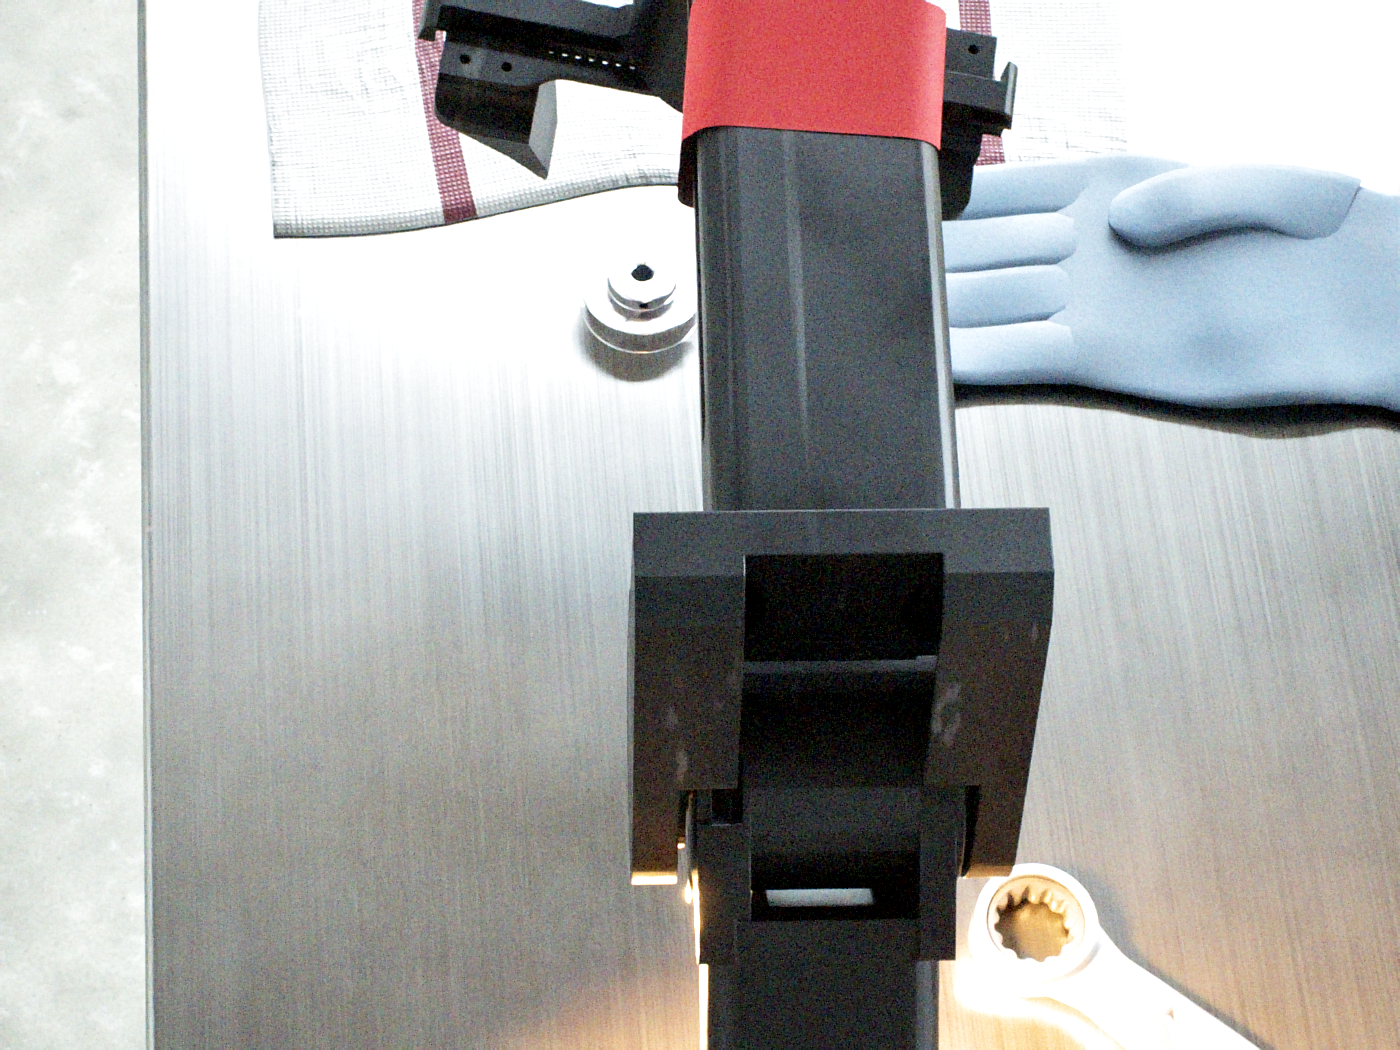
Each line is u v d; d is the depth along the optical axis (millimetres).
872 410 660
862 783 689
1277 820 1001
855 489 653
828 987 702
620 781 1001
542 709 1012
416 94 1123
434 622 1026
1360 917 987
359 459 1053
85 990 1864
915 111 689
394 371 1070
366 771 1000
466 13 908
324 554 1036
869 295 672
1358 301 1084
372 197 1101
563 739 1008
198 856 985
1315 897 989
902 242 677
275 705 1010
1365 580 1043
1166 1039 953
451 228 1098
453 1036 960
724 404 662
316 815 993
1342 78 1139
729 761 675
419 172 1106
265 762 1001
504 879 985
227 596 1028
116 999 1862
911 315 670
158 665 1016
